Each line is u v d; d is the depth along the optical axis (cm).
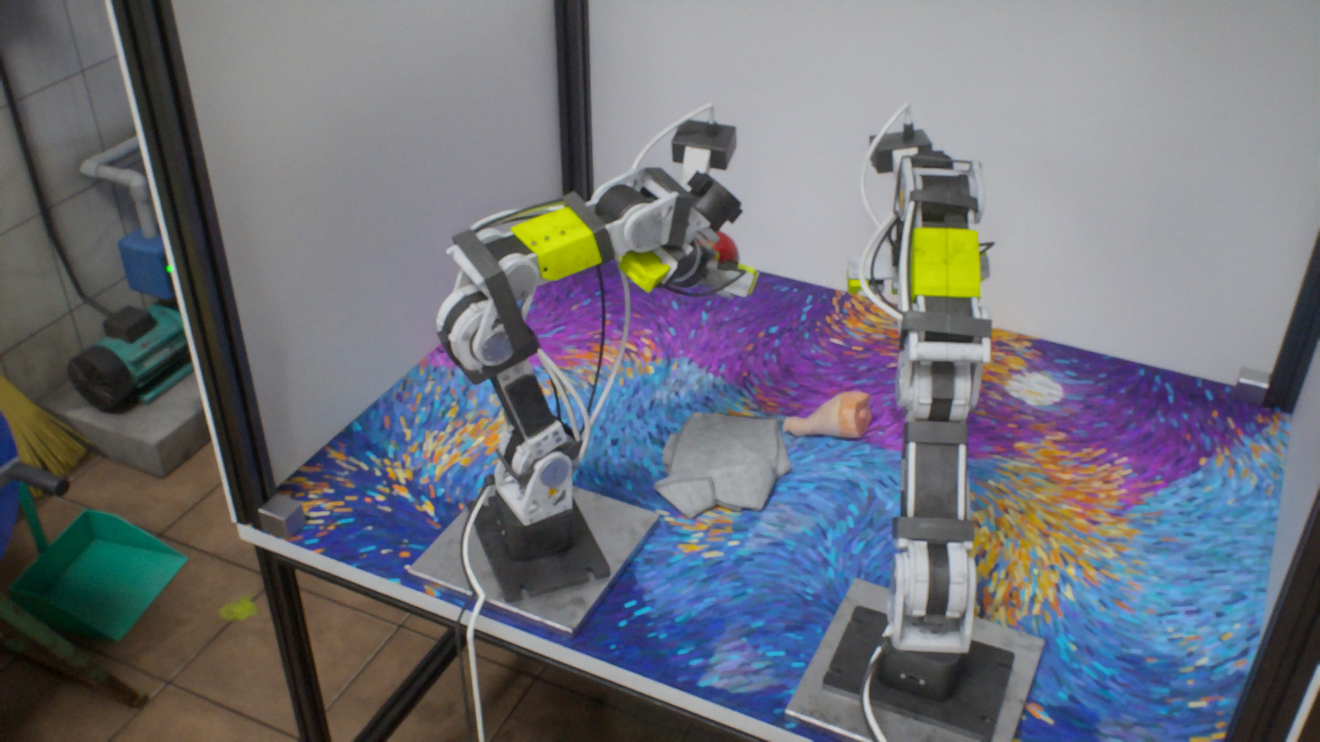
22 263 278.4
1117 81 171.2
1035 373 188.4
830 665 138.7
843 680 137.0
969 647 140.9
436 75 175.7
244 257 150.1
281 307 158.5
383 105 166.7
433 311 190.3
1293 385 177.8
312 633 246.3
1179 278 181.3
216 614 250.4
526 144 202.5
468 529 152.9
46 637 206.4
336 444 174.3
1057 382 186.5
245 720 229.1
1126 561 155.8
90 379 279.6
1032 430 177.1
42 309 286.3
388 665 239.8
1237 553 157.0
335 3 153.2
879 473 169.4
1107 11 167.2
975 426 177.8
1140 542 158.6
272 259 154.7
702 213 141.3
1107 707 137.3
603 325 147.6
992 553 156.9
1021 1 171.4
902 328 128.2
